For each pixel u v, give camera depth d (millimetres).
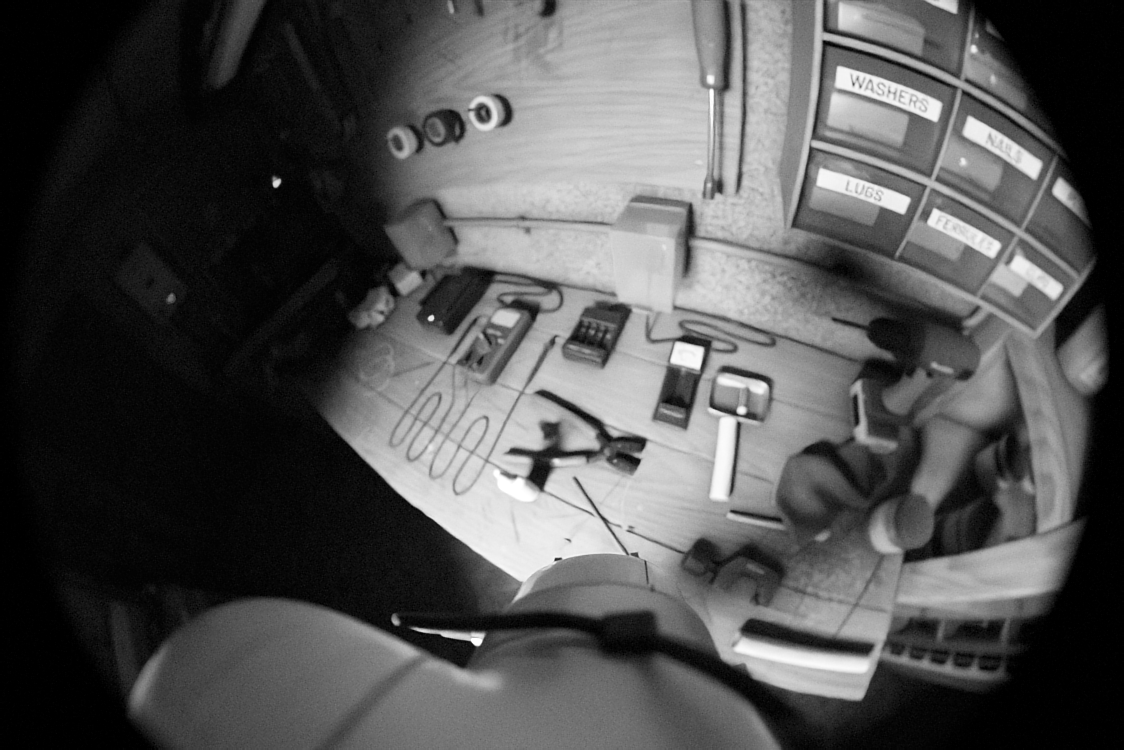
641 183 383
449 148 468
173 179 874
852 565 263
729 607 298
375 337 791
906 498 222
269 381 732
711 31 157
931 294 250
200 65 423
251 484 1790
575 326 595
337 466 1690
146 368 977
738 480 390
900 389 278
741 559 312
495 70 312
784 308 456
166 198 882
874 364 409
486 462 507
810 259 362
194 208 1100
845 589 249
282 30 240
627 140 338
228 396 1414
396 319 808
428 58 316
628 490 428
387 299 842
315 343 863
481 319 710
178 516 1195
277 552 1404
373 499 1497
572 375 563
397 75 354
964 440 295
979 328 197
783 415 419
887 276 290
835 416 388
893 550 222
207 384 1510
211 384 1314
